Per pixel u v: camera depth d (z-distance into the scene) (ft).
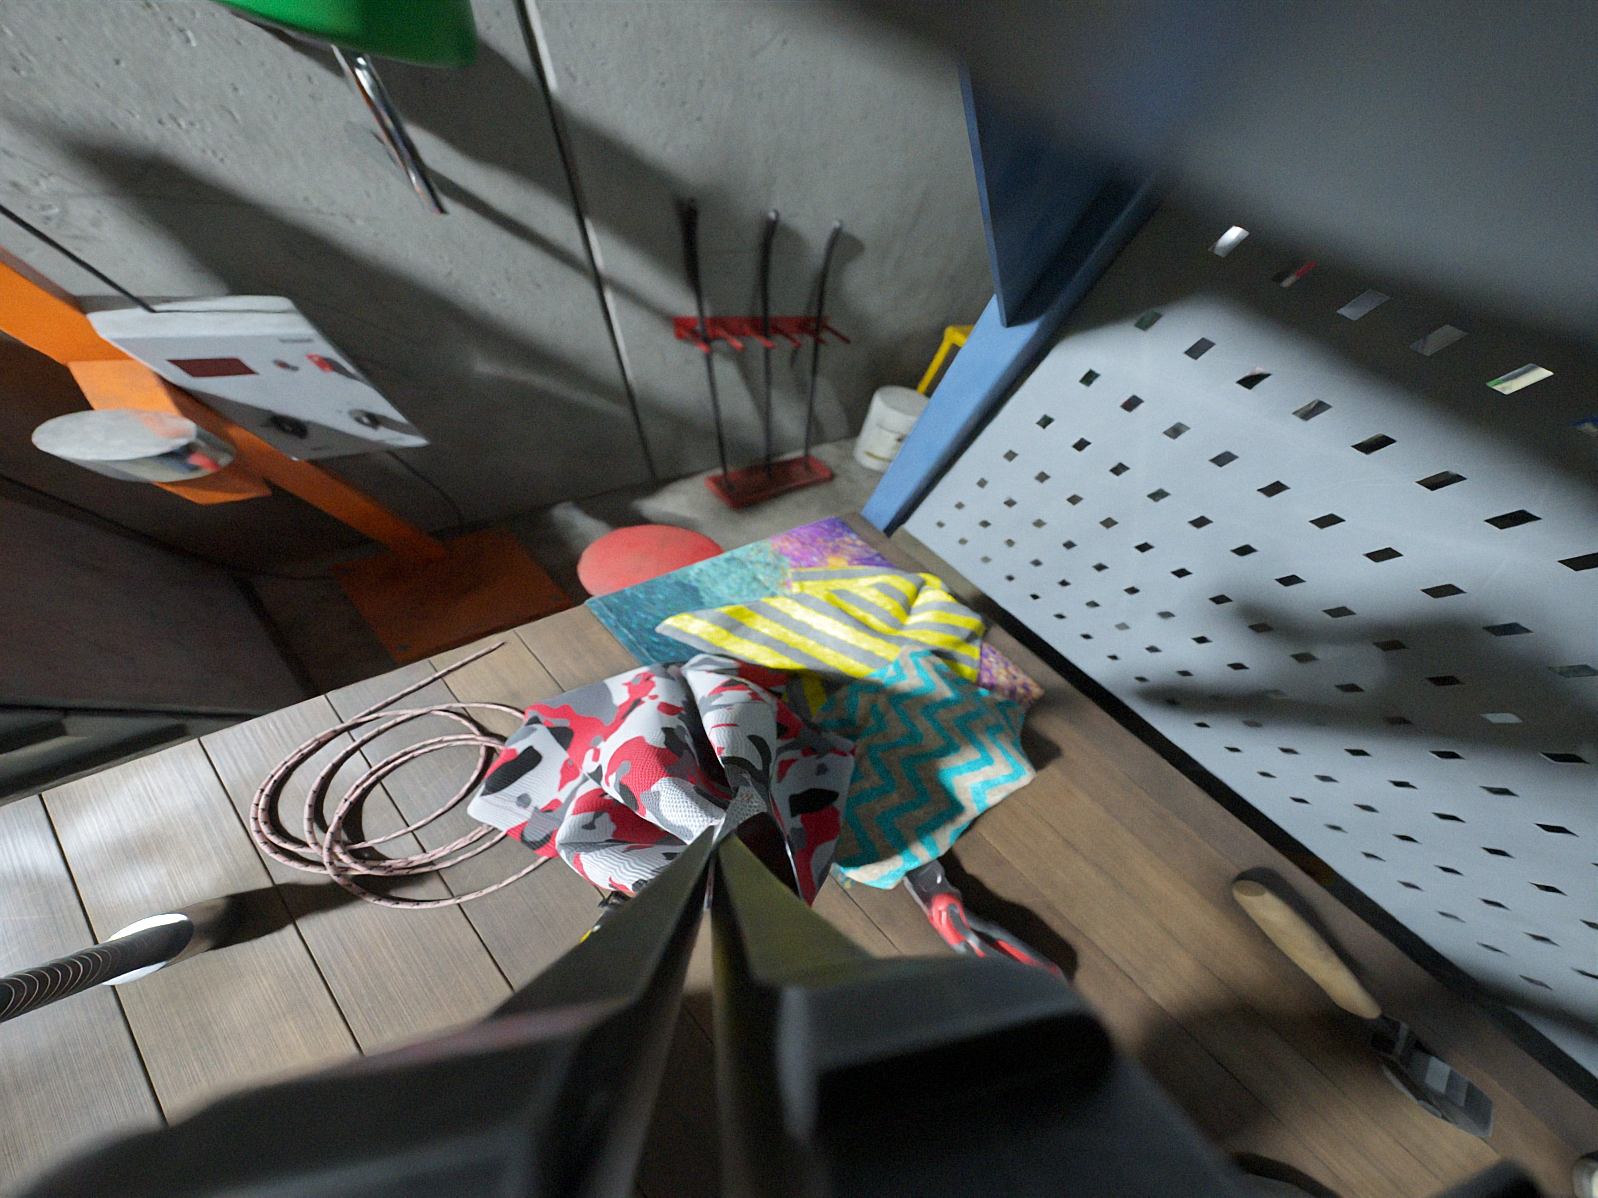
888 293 4.169
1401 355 0.541
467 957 0.631
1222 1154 0.732
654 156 2.303
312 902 0.622
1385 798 0.922
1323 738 0.932
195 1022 0.537
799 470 5.656
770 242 3.019
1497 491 0.557
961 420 0.958
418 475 3.046
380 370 2.498
